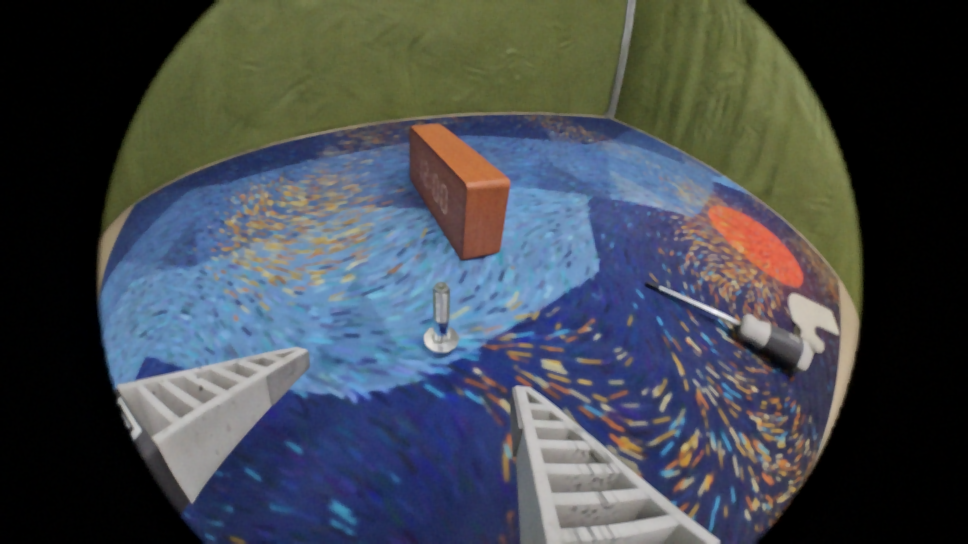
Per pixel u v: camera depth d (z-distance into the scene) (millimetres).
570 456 66
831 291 323
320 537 106
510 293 251
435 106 669
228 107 421
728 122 603
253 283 231
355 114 592
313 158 446
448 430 164
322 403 165
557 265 284
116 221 302
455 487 139
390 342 205
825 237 418
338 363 188
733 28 418
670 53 658
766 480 120
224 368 71
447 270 265
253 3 291
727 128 613
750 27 352
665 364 207
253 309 210
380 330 212
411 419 166
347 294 234
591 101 884
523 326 226
